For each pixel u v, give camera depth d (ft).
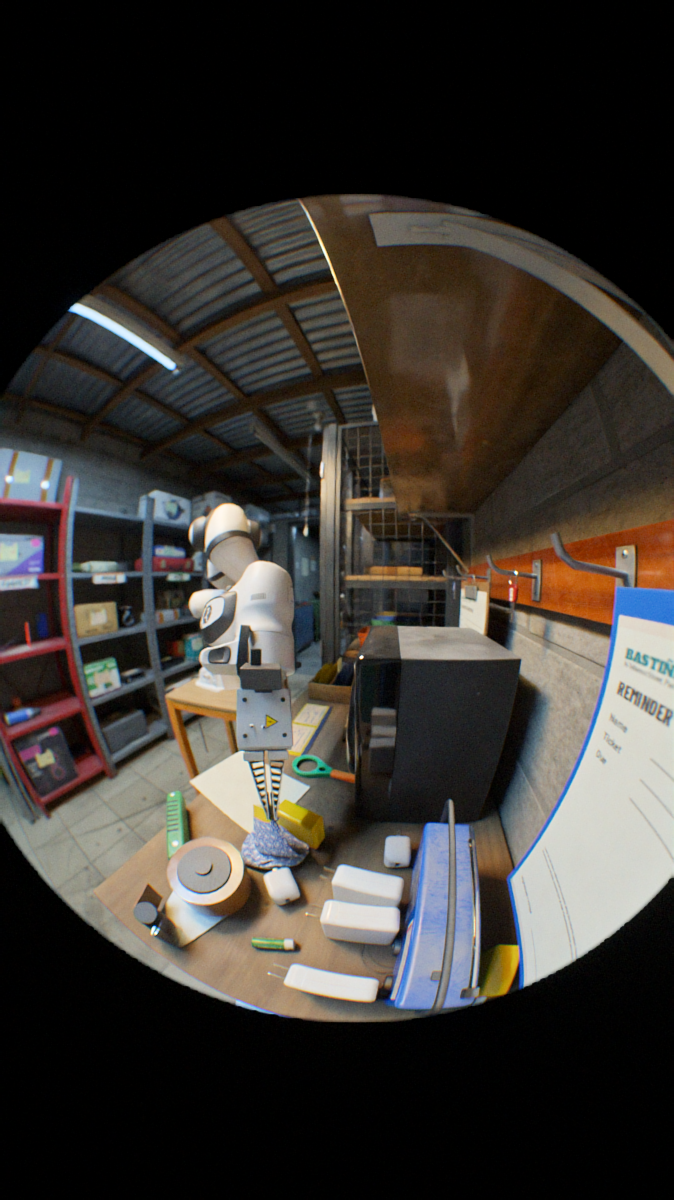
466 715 0.910
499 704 0.884
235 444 5.762
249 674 0.724
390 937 0.366
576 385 0.418
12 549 1.510
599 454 0.474
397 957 0.311
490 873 0.641
